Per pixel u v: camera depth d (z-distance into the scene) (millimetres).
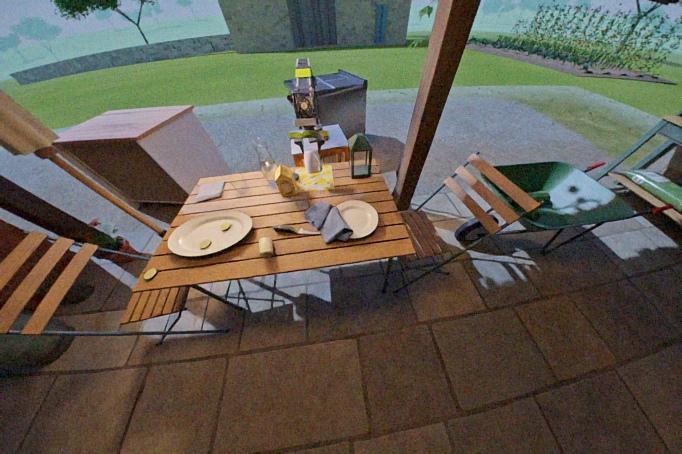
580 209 1179
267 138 2857
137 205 1890
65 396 897
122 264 1452
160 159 1322
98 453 763
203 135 1683
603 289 1210
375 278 1330
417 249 963
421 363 1000
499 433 804
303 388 944
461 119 3171
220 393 932
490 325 1107
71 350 1046
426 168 2208
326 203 806
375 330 1115
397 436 819
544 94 4224
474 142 2616
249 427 847
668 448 693
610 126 3043
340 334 1105
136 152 1300
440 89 882
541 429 799
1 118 541
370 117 3288
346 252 672
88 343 1075
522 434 795
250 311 1202
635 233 1509
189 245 704
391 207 815
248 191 915
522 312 1145
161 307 798
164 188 1620
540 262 1367
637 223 1584
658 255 1357
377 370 986
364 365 1003
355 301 1230
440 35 728
